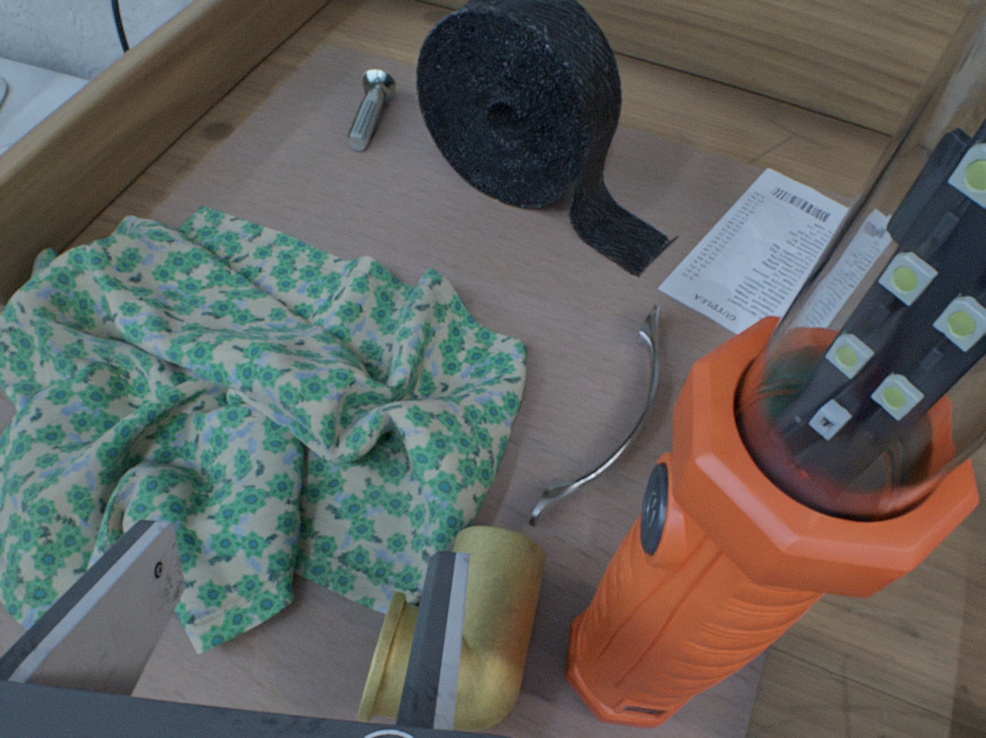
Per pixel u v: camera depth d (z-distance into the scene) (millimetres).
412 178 367
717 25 395
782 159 391
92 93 320
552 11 283
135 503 244
